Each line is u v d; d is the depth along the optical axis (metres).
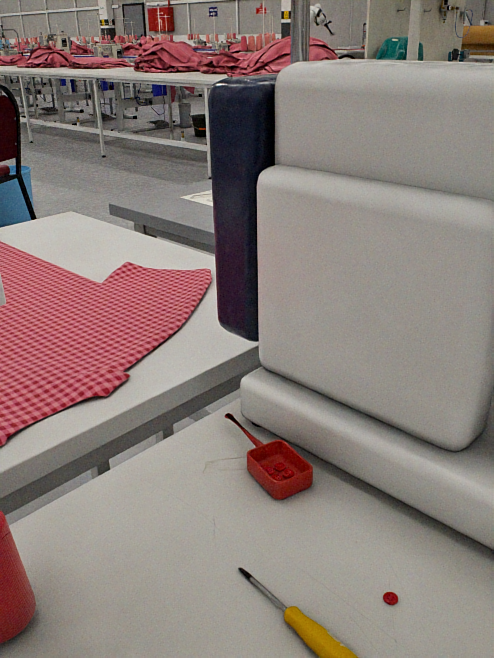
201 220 1.364
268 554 0.520
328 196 0.537
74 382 0.722
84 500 0.584
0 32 10.284
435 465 0.530
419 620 0.459
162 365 0.776
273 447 0.628
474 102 0.447
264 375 0.671
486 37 7.150
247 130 0.593
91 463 0.732
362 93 0.508
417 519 0.554
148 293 0.979
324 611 0.468
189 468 0.625
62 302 0.952
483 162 0.457
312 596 0.481
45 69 7.070
